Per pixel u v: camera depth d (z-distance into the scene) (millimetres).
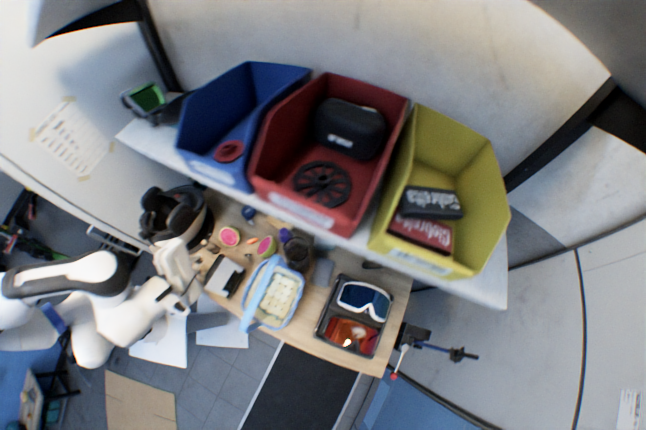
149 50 343
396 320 581
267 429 886
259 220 713
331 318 523
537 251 395
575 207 227
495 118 230
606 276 158
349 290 545
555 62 104
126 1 150
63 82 160
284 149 271
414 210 230
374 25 204
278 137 238
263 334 1224
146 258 1361
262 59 322
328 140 298
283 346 1195
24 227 368
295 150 310
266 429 886
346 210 272
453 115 272
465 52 177
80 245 939
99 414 590
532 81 147
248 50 309
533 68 132
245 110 357
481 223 208
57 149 214
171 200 592
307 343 534
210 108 268
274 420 928
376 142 270
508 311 438
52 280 128
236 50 314
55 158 216
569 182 207
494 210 188
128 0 152
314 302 596
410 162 175
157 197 525
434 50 199
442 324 758
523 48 122
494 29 127
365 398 1036
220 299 570
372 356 505
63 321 204
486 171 223
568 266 277
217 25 263
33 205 417
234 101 313
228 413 910
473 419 317
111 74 269
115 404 698
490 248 177
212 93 255
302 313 577
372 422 739
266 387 1044
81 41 145
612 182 130
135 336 237
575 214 236
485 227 198
